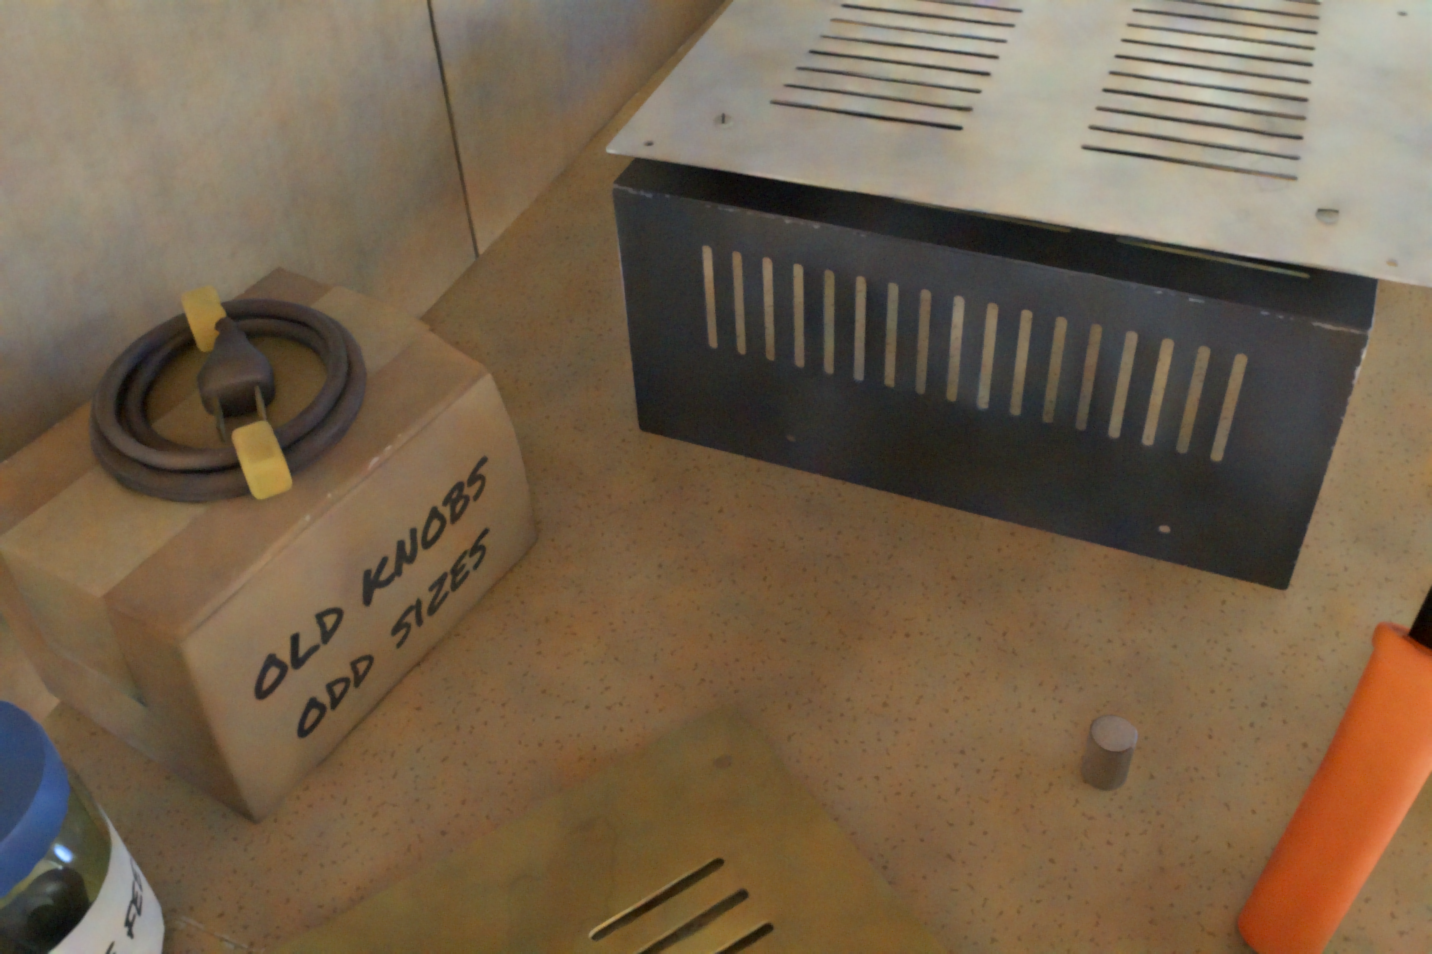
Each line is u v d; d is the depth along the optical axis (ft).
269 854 1.386
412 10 2.116
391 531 1.425
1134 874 1.325
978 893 1.319
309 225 2.012
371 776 1.452
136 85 1.643
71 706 1.526
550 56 2.537
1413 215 1.394
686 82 1.671
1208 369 1.431
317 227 2.031
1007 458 1.618
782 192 1.558
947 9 1.789
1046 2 1.793
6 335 1.552
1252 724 1.447
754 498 1.735
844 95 1.629
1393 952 1.250
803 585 1.623
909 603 1.595
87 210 1.619
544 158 2.608
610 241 2.178
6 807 1.062
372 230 2.159
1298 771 1.401
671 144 1.562
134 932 1.207
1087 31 1.726
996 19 1.762
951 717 1.474
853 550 1.661
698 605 1.608
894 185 1.476
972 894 1.319
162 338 1.499
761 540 1.681
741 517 1.711
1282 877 1.194
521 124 2.500
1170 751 1.427
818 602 1.603
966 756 1.436
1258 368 1.407
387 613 1.464
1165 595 1.585
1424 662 1.001
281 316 1.516
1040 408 1.552
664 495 1.747
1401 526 1.646
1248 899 1.245
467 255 2.437
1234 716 1.455
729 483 1.757
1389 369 1.862
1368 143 1.501
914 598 1.600
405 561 1.460
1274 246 1.363
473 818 1.408
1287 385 1.406
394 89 2.123
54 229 1.580
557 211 2.251
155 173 1.706
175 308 1.797
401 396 1.454
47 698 1.743
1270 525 1.527
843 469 1.736
